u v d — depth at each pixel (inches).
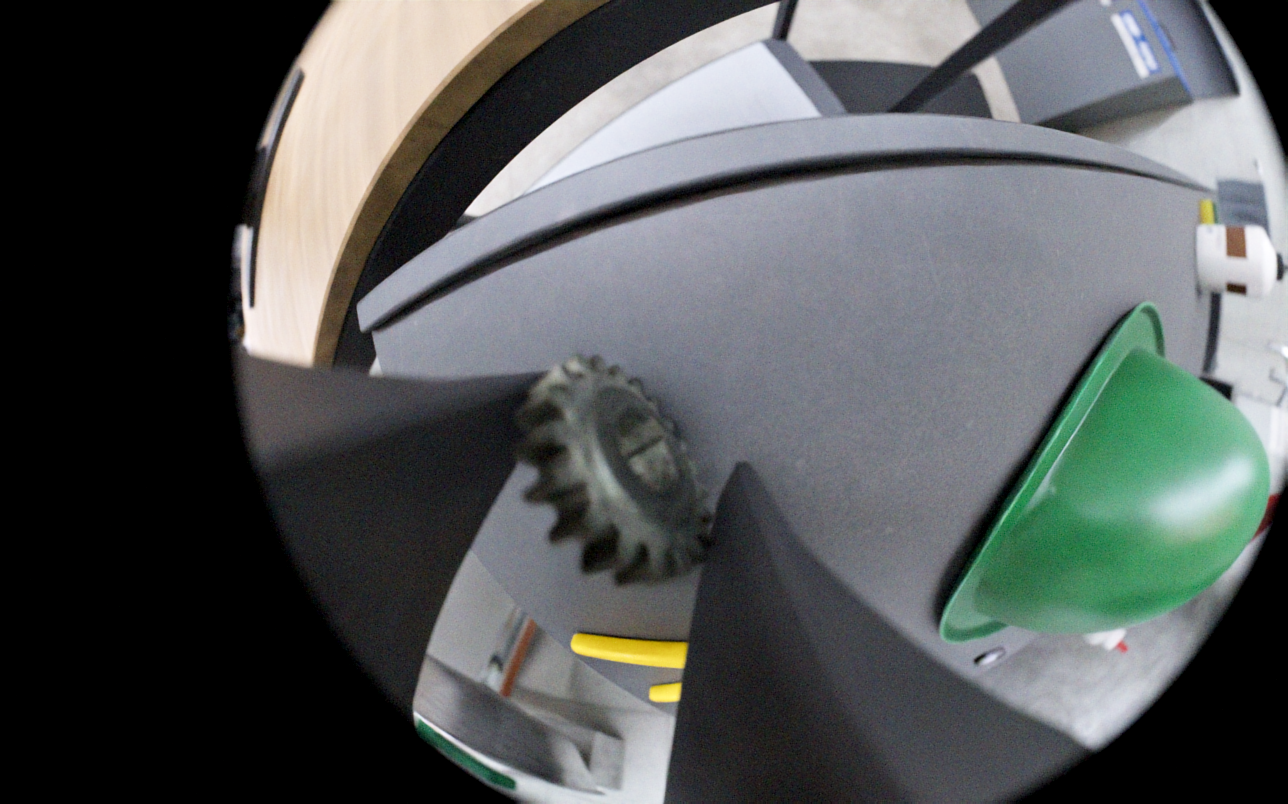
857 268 2.90
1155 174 3.45
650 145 24.99
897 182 2.83
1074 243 3.31
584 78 2.99
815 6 32.96
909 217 2.89
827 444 3.12
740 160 2.39
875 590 3.70
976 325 3.19
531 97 2.61
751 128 2.37
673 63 32.30
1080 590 2.19
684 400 2.86
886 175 2.80
